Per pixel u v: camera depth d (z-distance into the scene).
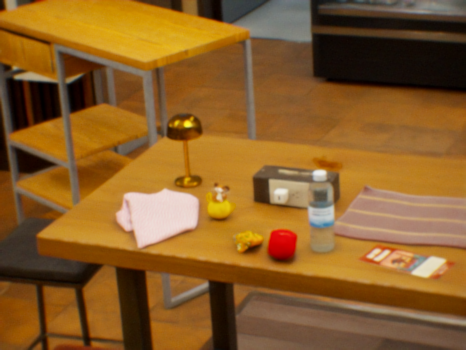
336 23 7.104
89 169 5.597
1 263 3.860
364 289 3.033
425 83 7.023
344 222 3.328
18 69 5.388
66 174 5.560
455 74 6.933
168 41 4.745
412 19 6.916
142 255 3.263
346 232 3.271
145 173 3.734
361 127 6.601
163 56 4.577
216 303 4.030
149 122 4.617
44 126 5.491
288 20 8.555
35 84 6.068
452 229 3.252
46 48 4.988
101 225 3.413
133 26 4.966
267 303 4.903
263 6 8.925
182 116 3.559
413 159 3.707
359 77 7.170
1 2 5.999
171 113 6.981
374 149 6.307
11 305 5.017
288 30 8.334
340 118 6.744
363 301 3.047
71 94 6.026
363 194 3.482
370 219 3.338
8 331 4.824
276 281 3.126
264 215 3.408
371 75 7.136
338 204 3.444
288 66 7.627
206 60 7.839
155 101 7.184
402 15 6.921
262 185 3.460
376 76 7.126
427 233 3.239
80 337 4.285
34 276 3.824
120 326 4.806
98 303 4.988
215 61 7.809
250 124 4.956
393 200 3.439
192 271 3.218
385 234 3.246
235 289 5.026
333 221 3.161
